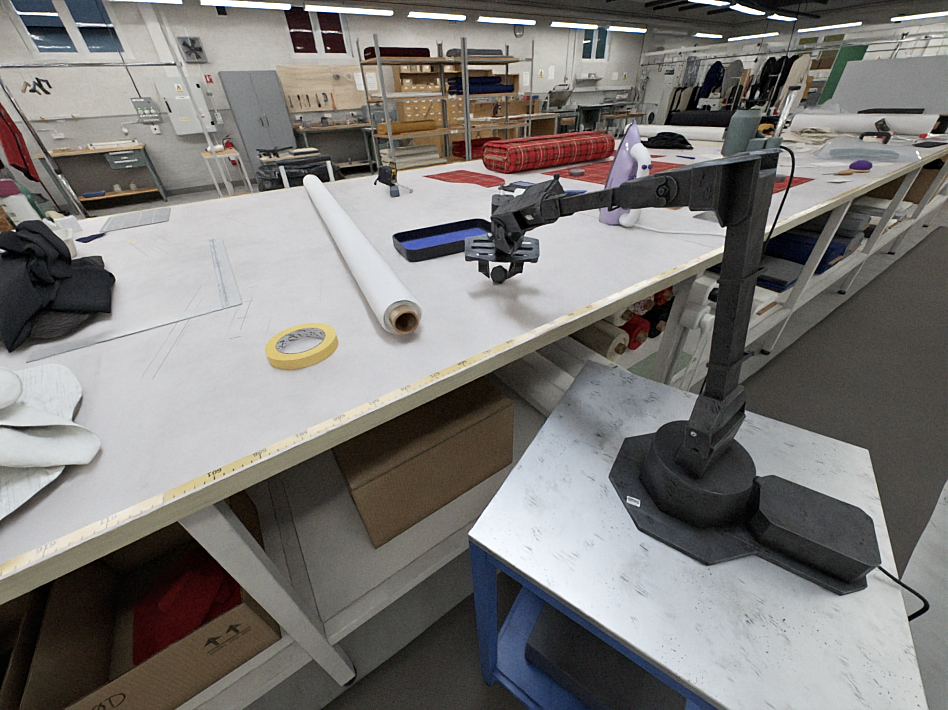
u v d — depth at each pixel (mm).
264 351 626
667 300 1603
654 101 11880
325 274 898
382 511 865
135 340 675
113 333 695
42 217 4595
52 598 682
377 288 651
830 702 341
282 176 1847
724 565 445
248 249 1084
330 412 495
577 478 555
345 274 892
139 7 5364
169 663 626
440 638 1004
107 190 6098
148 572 895
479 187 1678
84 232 1332
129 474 423
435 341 629
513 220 578
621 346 1455
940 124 2575
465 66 4437
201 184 6760
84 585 768
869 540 410
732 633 389
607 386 724
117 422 496
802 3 10828
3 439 396
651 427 632
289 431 470
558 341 1368
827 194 1331
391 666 958
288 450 445
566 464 577
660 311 1568
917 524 1199
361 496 798
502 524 500
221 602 816
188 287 869
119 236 1265
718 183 316
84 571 784
